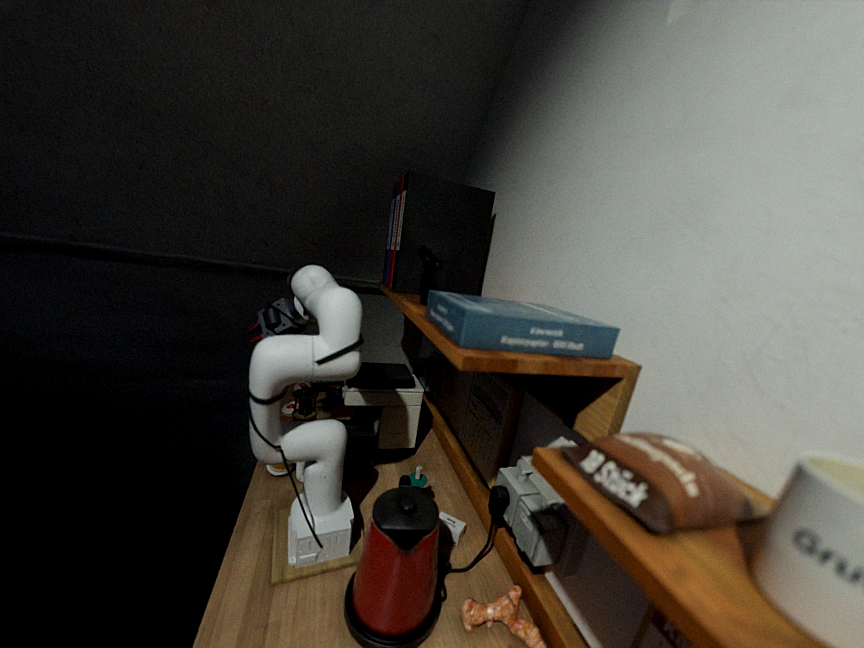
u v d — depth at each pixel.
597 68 0.627
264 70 0.924
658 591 0.226
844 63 0.317
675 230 0.464
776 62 0.367
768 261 0.363
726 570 0.241
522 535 0.607
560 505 0.601
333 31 0.879
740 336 0.383
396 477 0.980
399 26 0.885
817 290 0.325
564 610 0.609
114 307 1.268
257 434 0.562
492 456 0.853
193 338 1.394
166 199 1.109
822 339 0.319
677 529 0.275
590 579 0.568
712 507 0.281
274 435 0.583
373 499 0.879
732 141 0.403
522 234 0.842
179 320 1.351
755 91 0.384
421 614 0.563
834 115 0.321
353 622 0.567
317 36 0.882
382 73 0.963
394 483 0.953
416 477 0.796
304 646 0.540
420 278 0.914
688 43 0.463
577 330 0.469
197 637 0.529
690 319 0.437
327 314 0.538
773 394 0.352
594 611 0.556
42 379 1.314
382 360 1.692
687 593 0.217
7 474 1.388
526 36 0.883
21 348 1.255
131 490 1.561
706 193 0.428
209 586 1.459
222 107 0.965
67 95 0.897
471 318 0.420
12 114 0.900
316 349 0.535
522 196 0.853
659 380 0.473
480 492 0.890
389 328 1.620
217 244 1.221
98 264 1.169
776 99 0.365
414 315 0.640
